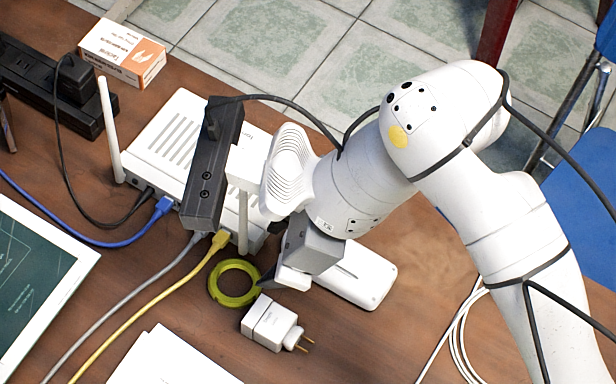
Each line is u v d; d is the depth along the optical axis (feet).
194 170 2.724
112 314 3.427
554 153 6.866
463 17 7.471
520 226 2.264
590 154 5.117
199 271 3.536
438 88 2.275
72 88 3.622
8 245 3.490
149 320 3.425
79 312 3.422
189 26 7.255
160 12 7.312
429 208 3.731
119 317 3.423
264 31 7.269
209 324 3.433
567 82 7.211
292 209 2.698
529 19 7.513
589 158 5.103
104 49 3.908
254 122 3.884
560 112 4.953
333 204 2.686
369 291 3.459
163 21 7.267
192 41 7.182
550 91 7.154
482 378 3.387
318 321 3.465
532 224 2.270
